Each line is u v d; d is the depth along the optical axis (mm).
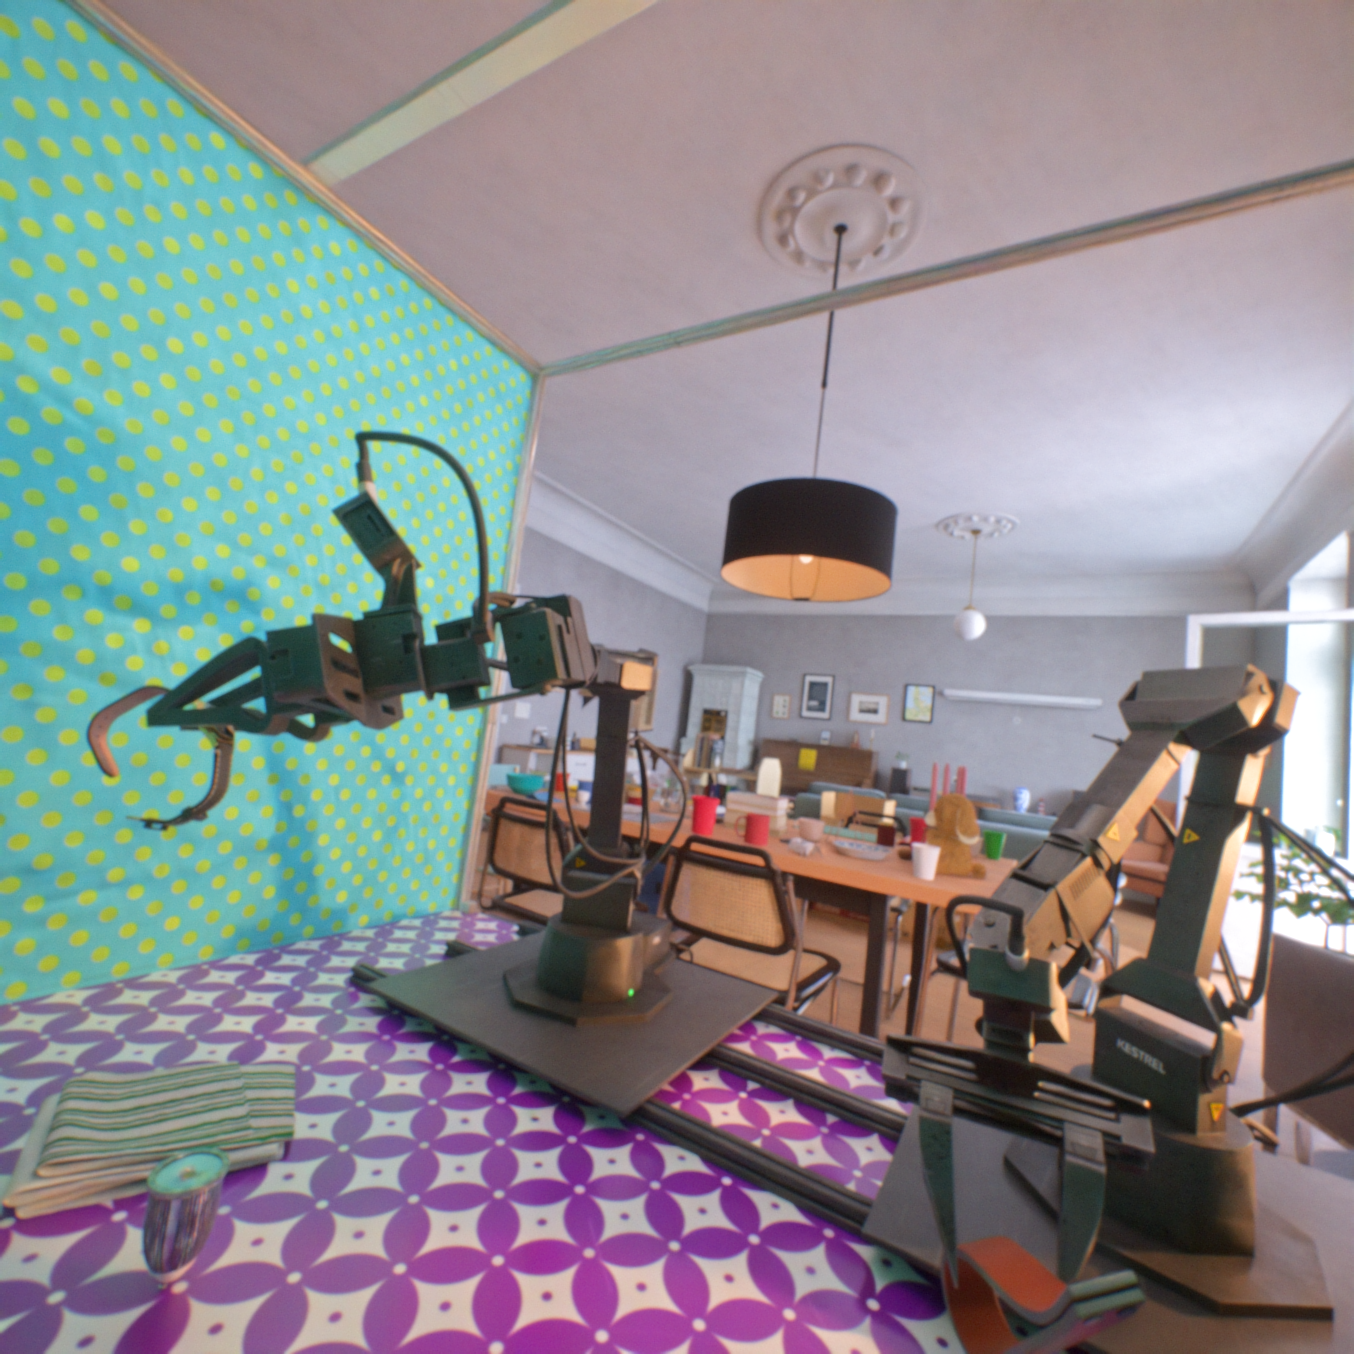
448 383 1096
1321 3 1857
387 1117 560
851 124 2380
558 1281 417
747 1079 696
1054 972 368
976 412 4168
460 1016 706
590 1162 535
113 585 723
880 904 1937
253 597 850
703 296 3398
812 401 4278
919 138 2402
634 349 1142
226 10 2251
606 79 2327
